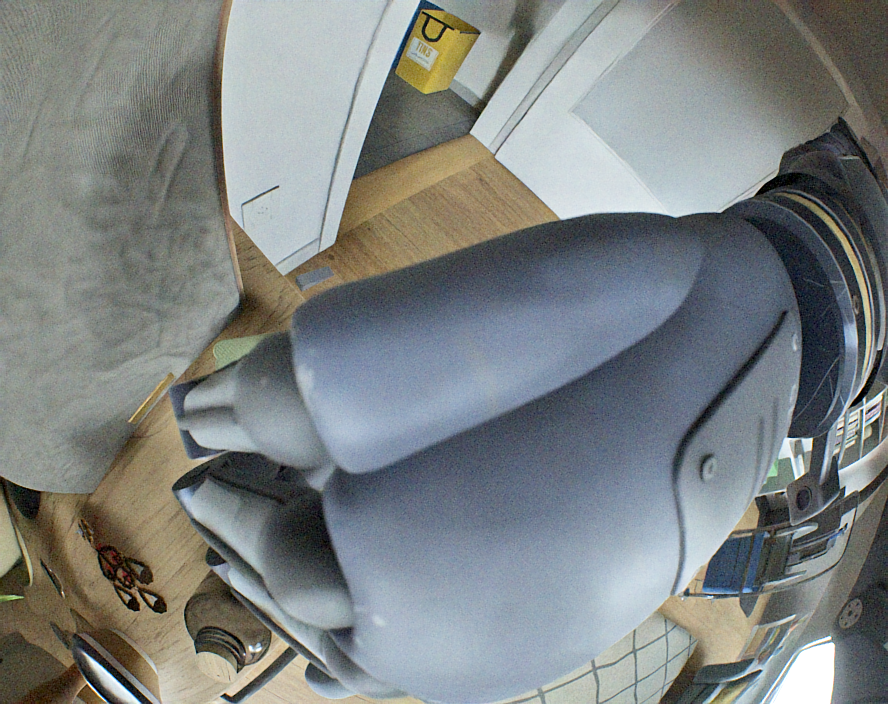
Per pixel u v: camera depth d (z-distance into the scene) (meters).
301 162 0.549
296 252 0.817
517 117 1.302
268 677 0.148
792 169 0.052
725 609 1.172
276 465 0.077
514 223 1.343
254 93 0.334
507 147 1.393
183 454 0.150
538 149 1.322
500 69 1.394
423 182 1.191
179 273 0.104
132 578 0.098
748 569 0.801
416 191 1.165
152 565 0.114
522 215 1.391
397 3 0.335
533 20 1.115
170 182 0.072
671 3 0.557
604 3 0.738
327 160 0.608
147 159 0.058
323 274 0.884
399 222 1.080
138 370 0.111
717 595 0.849
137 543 0.115
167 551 0.124
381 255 1.002
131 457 0.133
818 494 0.063
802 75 0.314
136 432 0.140
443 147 1.332
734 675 0.417
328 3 0.276
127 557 0.102
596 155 1.197
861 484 0.793
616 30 0.781
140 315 0.095
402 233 1.069
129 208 0.062
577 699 0.668
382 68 0.461
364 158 1.125
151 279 0.090
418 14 1.171
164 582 0.114
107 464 0.112
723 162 0.901
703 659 0.959
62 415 0.066
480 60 1.411
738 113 0.728
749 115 0.699
